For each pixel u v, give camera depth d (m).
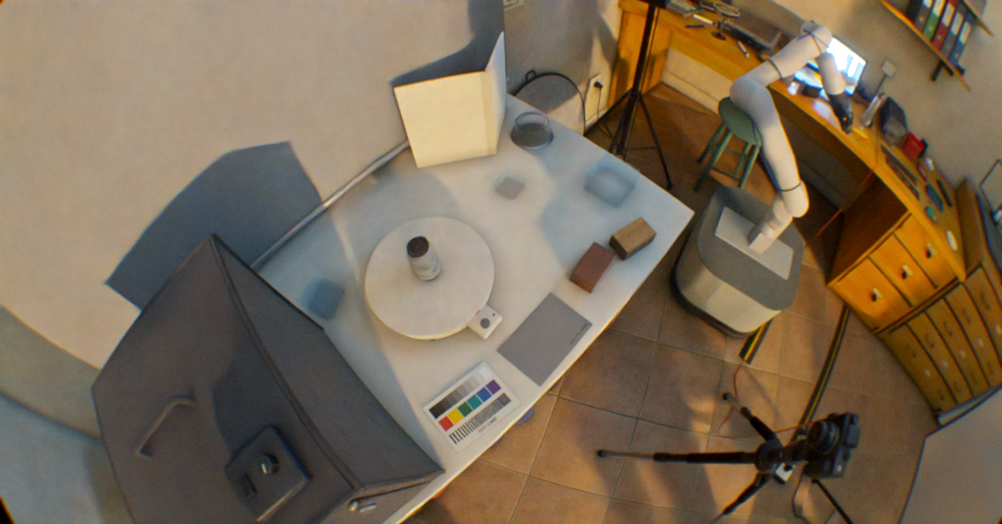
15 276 0.164
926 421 0.878
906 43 0.701
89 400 0.477
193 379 0.282
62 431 0.343
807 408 1.124
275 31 0.452
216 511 0.212
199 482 0.225
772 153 0.808
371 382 0.635
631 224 0.744
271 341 0.340
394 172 0.884
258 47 0.447
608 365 1.316
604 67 1.618
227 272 0.348
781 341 1.297
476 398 0.618
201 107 0.427
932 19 0.402
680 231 0.773
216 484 0.228
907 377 1.061
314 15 0.486
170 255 0.513
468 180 0.860
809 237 1.548
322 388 0.383
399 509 0.513
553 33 1.199
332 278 0.745
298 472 0.233
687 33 1.205
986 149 0.468
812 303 1.366
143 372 0.279
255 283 0.443
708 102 2.008
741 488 1.013
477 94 0.734
